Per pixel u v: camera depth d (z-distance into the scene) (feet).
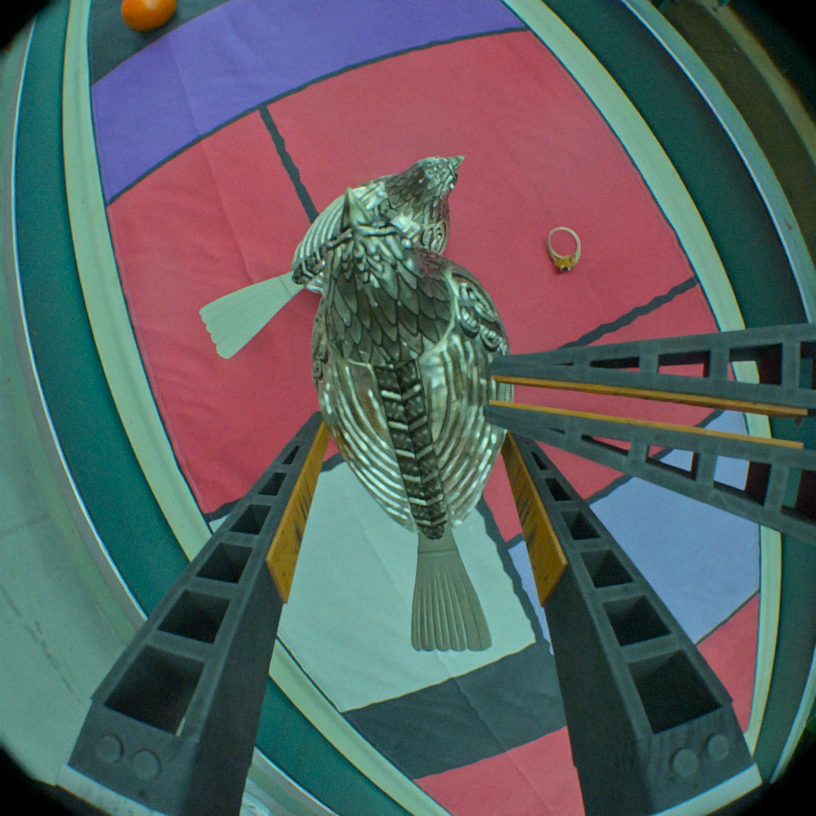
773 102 3.628
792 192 3.743
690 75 0.461
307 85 0.653
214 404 0.689
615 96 0.663
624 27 0.513
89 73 0.627
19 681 1.392
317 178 0.669
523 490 0.310
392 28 0.646
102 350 0.682
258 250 0.675
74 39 0.610
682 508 0.714
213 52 0.640
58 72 0.602
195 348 0.683
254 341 0.684
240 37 0.639
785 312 0.559
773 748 0.676
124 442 0.686
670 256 0.684
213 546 0.214
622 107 0.665
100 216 0.664
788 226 0.490
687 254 0.684
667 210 0.681
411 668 0.725
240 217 0.670
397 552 0.709
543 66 0.656
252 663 0.174
